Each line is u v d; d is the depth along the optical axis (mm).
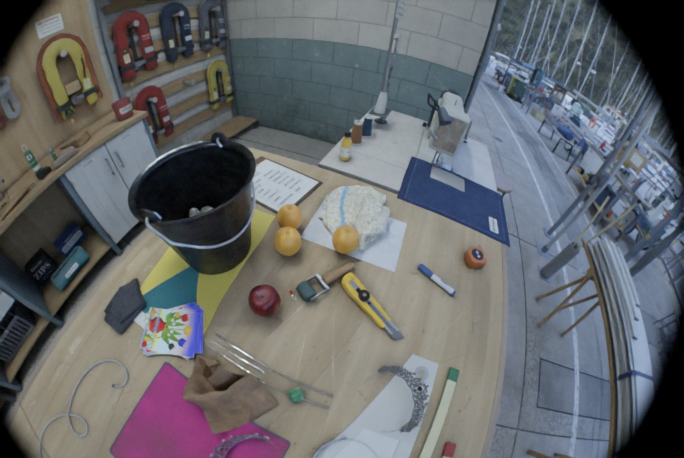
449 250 729
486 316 584
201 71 1989
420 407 418
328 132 2553
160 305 548
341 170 955
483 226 814
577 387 993
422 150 1126
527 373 1129
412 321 575
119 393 388
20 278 878
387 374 490
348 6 1471
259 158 974
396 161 1035
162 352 466
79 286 1302
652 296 1449
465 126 786
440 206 861
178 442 350
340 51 1824
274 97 2477
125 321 492
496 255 728
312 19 1664
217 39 1860
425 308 599
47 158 954
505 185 1570
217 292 591
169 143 2111
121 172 1293
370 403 448
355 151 1059
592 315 1366
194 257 523
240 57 2213
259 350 510
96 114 1245
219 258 558
